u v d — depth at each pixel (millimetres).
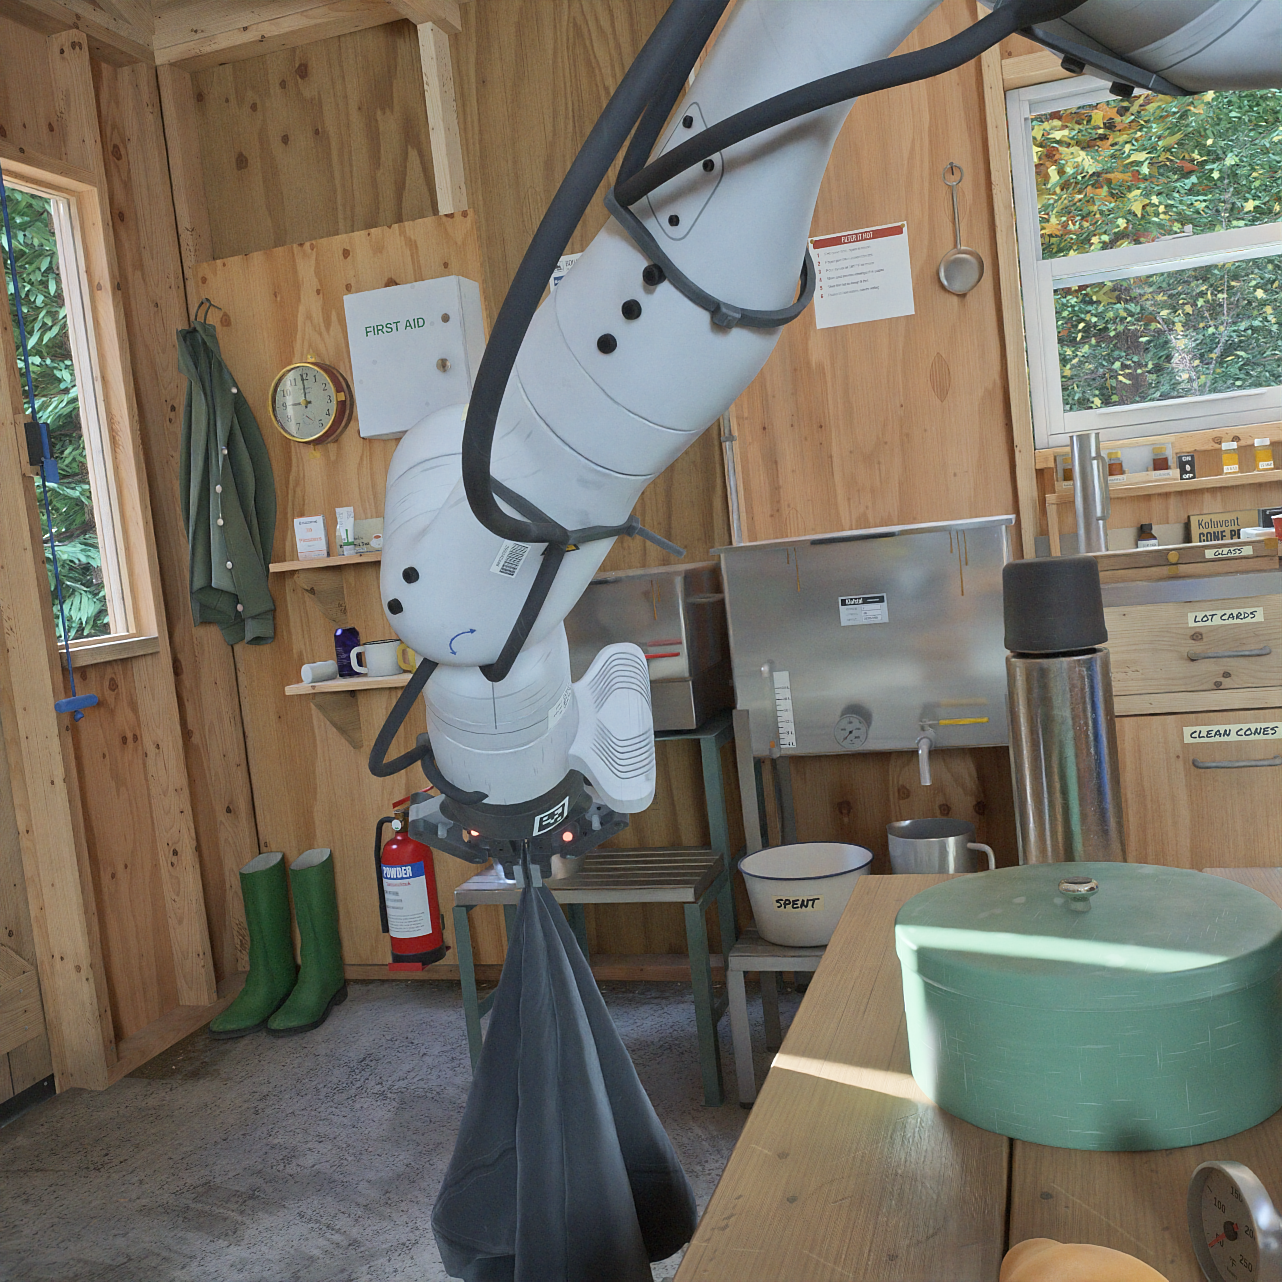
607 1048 805
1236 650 2040
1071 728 935
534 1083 758
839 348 2847
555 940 787
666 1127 2294
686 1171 2129
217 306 3175
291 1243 2037
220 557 3062
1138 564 2102
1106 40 309
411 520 477
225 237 3288
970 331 2759
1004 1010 621
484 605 468
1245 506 2631
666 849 2605
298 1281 1926
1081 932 655
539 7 2974
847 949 926
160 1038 2929
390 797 3188
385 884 3060
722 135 320
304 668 3006
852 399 2850
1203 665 2057
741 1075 2330
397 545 476
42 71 2944
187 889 3088
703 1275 542
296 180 3209
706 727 2629
